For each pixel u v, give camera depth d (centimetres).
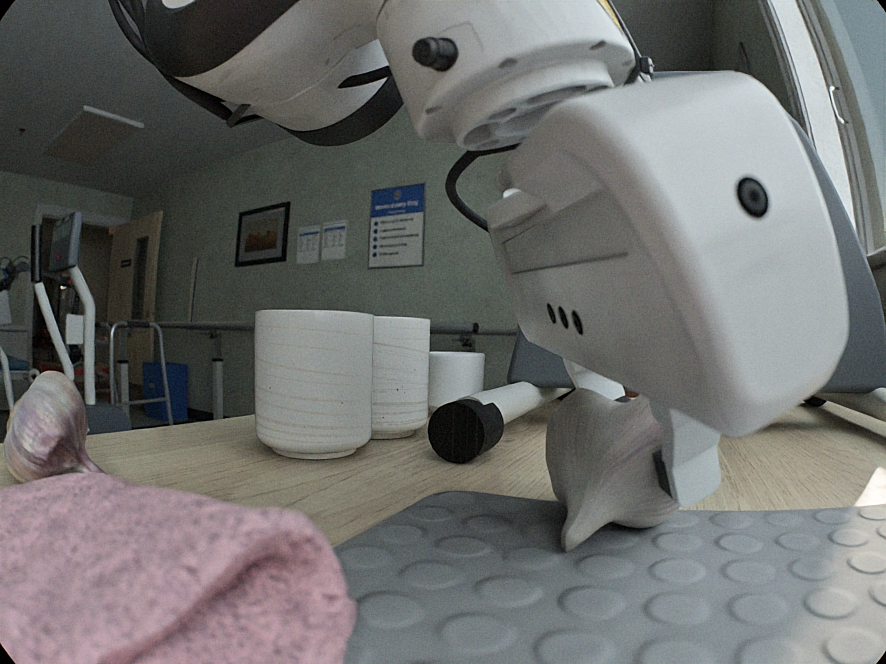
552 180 11.1
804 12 78.8
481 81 13.2
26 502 8.0
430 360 46.6
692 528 15.9
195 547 6.3
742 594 10.3
